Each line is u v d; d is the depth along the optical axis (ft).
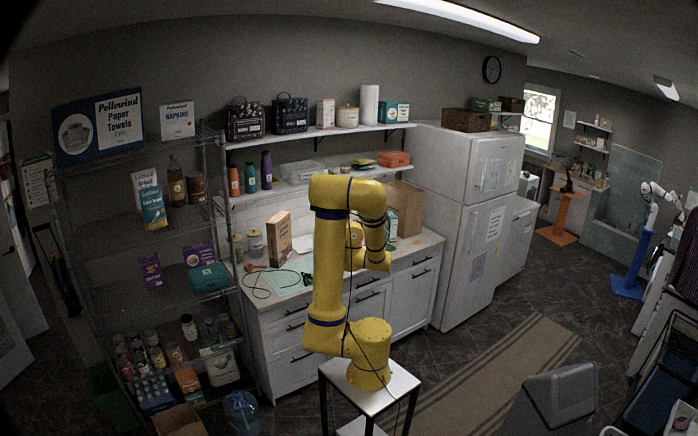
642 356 7.685
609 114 14.745
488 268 10.204
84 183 5.071
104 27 4.050
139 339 6.190
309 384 8.307
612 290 12.215
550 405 5.011
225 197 5.573
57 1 1.883
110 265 5.927
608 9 2.556
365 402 4.728
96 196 5.319
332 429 7.154
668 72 4.698
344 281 7.230
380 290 8.179
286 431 6.987
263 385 7.732
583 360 8.943
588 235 15.438
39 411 5.475
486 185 8.480
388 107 8.107
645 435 5.747
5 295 6.633
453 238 8.945
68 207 4.862
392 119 8.309
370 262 5.812
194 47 5.475
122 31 4.446
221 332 7.043
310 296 6.928
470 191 8.181
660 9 1.837
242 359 8.770
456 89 10.130
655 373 5.287
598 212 15.493
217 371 7.095
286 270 7.305
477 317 10.899
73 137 3.778
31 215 4.450
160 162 5.968
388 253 5.882
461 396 8.075
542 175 17.432
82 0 2.218
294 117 6.718
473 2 4.073
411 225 8.824
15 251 6.808
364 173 8.256
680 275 6.244
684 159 10.328
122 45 4.571
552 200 17.247
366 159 8.411
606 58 6.199
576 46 5.895
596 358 8.956
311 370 7.826
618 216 15.756
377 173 8.412
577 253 14.946
